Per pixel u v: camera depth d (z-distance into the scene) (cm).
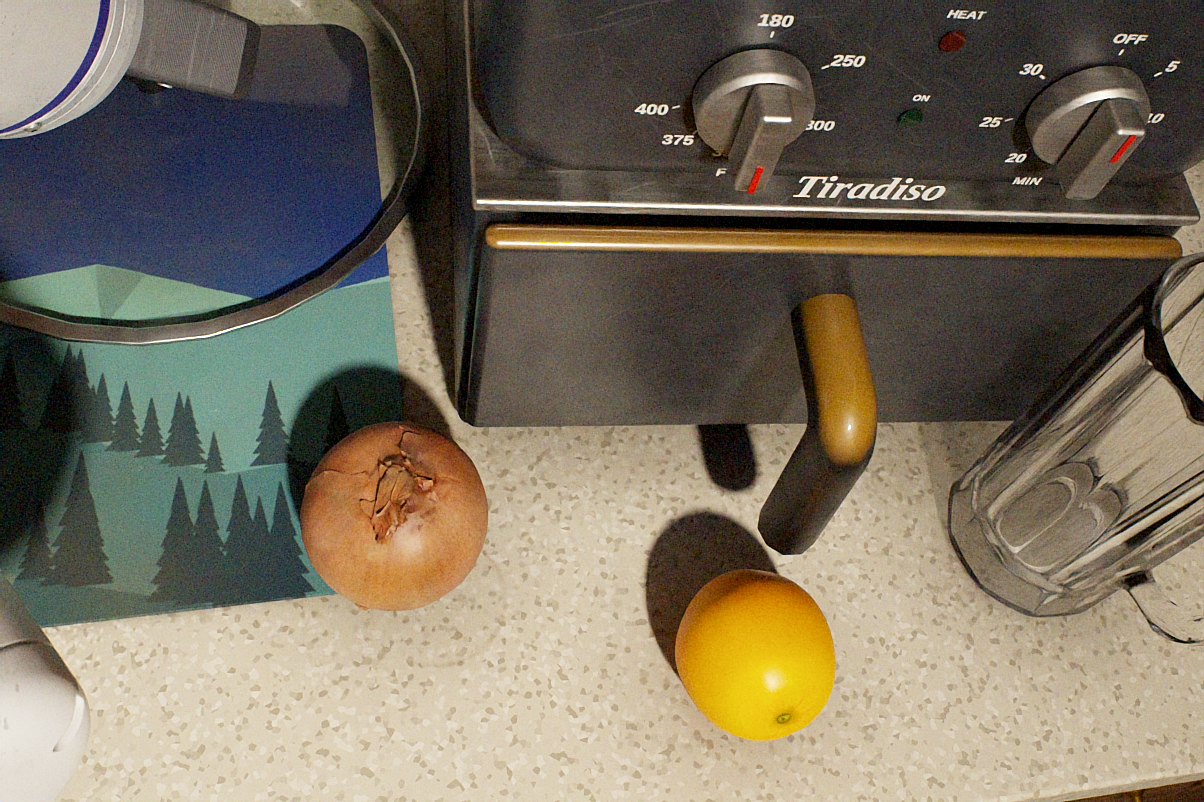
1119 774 51.0
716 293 42.5
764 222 42.8
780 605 45.4
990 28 33.6
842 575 53.5
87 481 49.8
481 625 49.8
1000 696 51.9
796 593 46.4
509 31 33.6
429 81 63.9
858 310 44.5
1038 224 44.9
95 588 47.7
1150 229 43.8
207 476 50.7
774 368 48.0
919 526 55.3
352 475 44.5
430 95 61.8
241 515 50.1
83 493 49.5
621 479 54.1
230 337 54.1
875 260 41.6
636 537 52.8
